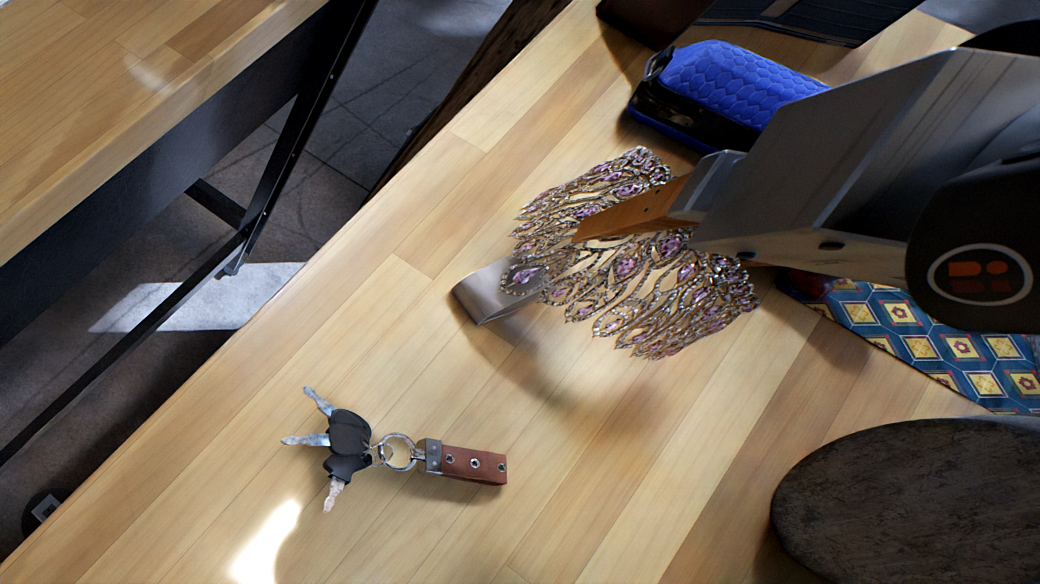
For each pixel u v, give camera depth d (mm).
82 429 1170
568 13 488
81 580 323
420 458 329
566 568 324
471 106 450
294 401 362
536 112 448
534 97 454
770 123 211
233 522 335
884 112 175
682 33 458
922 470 265
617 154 432
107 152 448
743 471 344
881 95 177
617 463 346
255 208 1077
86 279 1299
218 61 478
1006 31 172
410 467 330
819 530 299
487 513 336
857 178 178
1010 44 170
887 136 173
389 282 393
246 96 722
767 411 358
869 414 357
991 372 365
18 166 431
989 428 247
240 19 488
